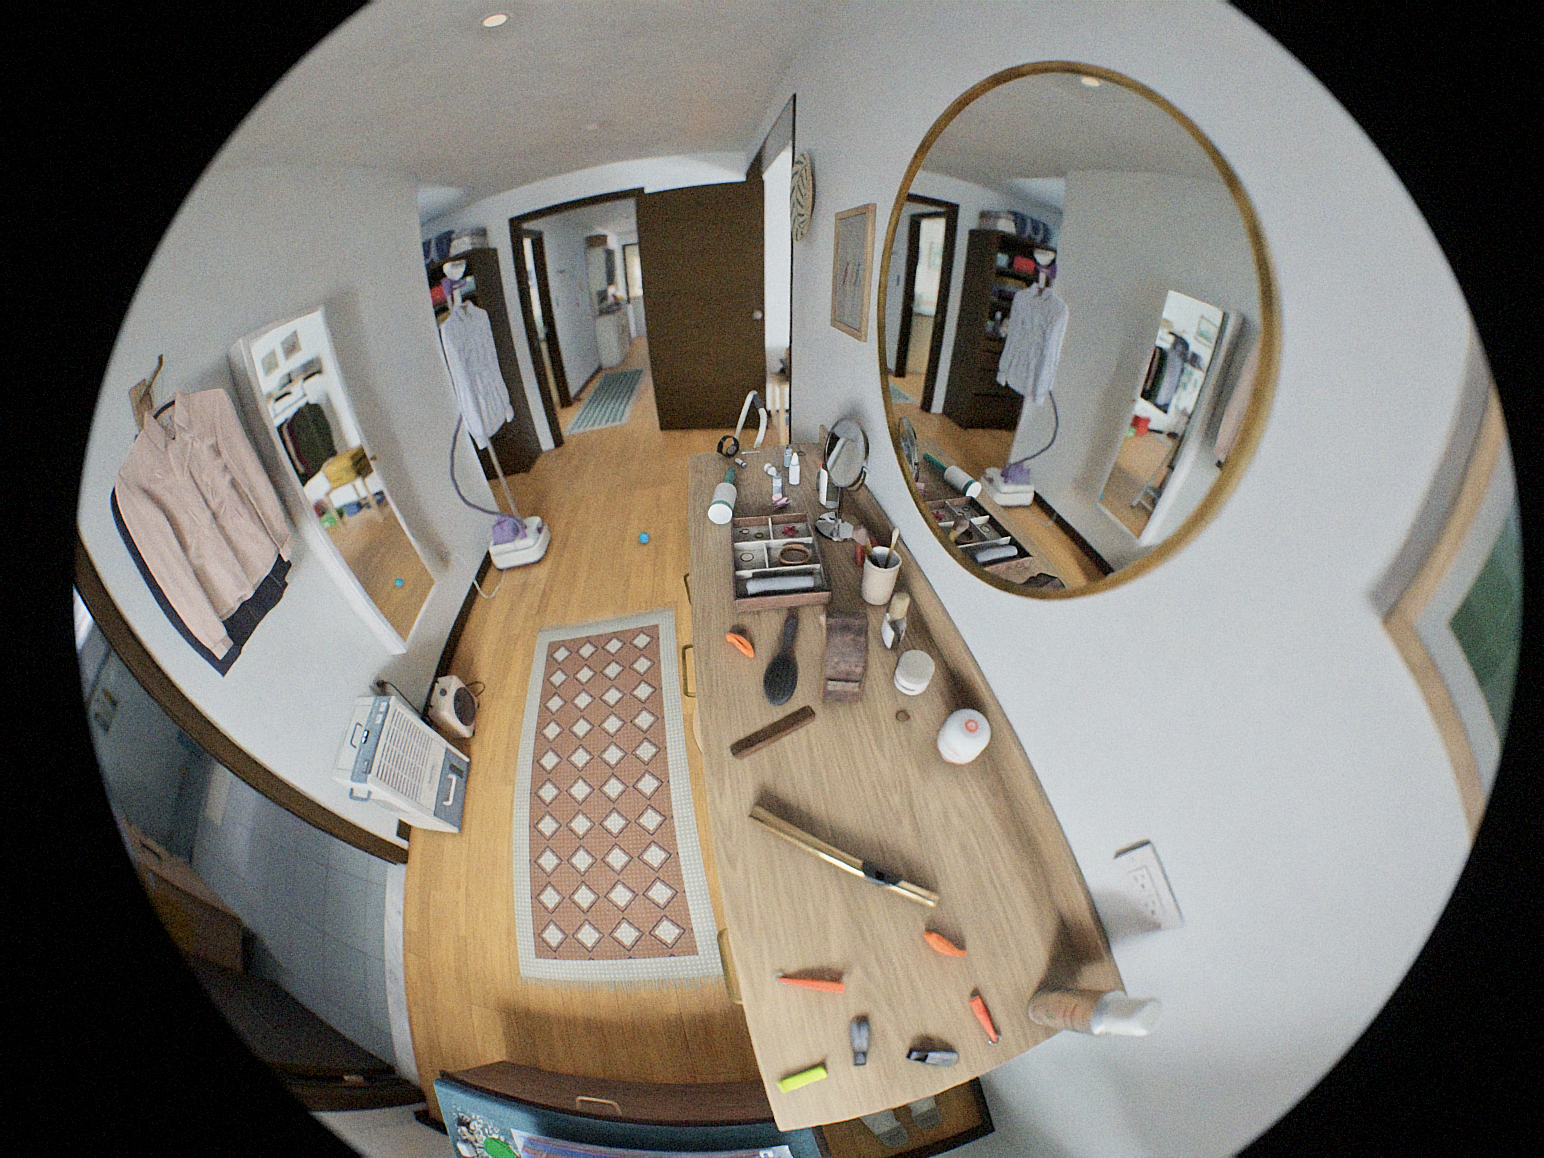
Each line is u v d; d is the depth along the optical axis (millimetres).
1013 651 541
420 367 1303
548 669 1586
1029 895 411
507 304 2276
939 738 568
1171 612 279
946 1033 279
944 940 371
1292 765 137
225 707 285
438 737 1056
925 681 644
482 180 1222
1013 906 403
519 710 1427
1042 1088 264
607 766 1300
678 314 2684
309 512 660
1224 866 176
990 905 410
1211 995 112
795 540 934
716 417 3315
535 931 818
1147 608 308
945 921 401
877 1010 315
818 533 987
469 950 693
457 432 1560
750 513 1051
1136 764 316
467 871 906
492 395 1556
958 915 405
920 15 198
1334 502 108
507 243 1926
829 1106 208
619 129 1187
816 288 1140
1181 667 268
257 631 464
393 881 764
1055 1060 279
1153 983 195
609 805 1193
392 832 845
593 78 604
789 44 575
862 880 453
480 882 892
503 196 1631
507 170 1241
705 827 1174
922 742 606
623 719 1446
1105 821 350
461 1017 484
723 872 458
